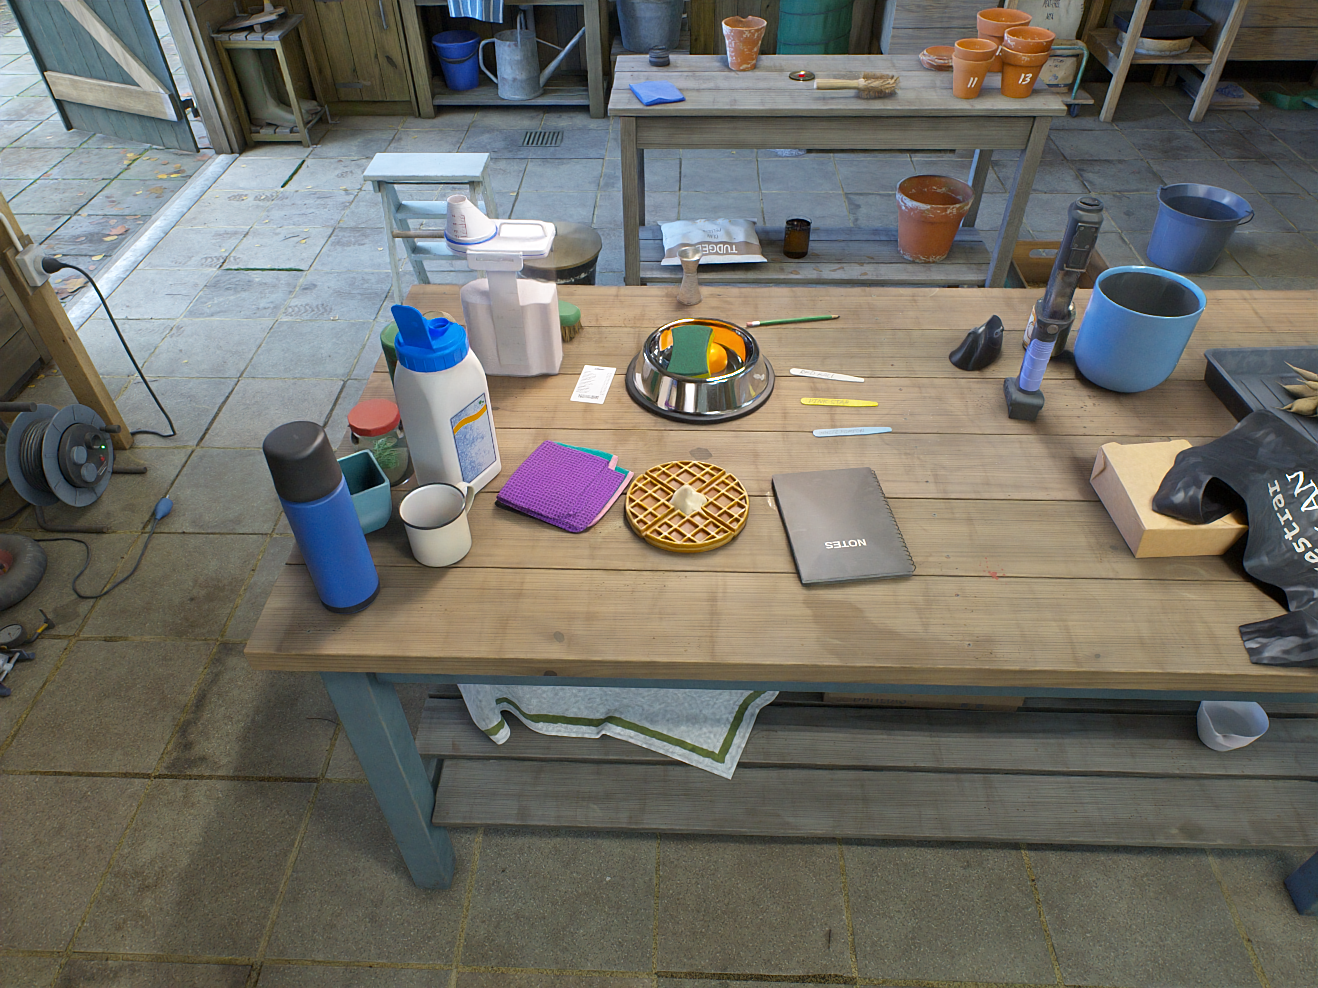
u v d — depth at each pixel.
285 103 4.349
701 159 4.139
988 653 1.085
